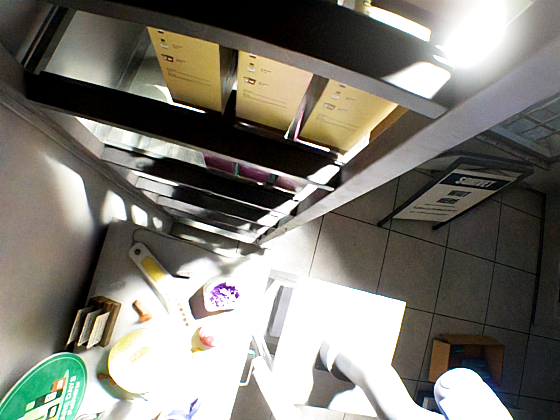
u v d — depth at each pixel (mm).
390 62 159
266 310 1465
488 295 1799
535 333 1806
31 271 498
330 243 1713
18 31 322
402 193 1822
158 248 766
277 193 594
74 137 456
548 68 111
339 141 332
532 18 111
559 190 1878
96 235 741
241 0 153
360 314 860
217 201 810
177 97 327
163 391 710
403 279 1737
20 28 323
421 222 1809
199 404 635
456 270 1793
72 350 736
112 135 659
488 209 1896
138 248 740
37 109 355
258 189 590
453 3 138
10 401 473
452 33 155
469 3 135
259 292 785
